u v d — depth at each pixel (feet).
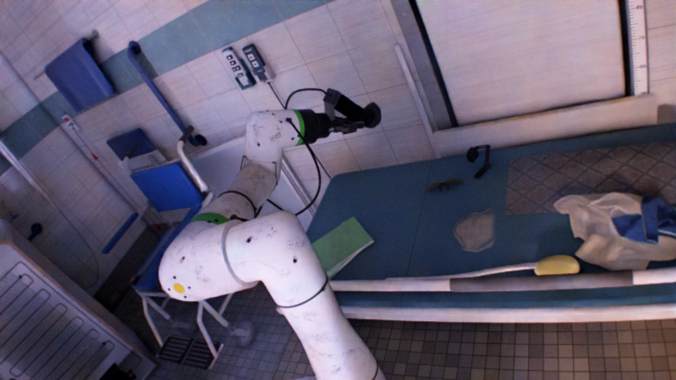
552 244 3.470
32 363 5.534
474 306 3.377
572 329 4.471
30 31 6.712
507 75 4.359
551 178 4.052
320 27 5.079
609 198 3.477
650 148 3.713
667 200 3.203
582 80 4.101
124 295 9.382
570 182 3.894
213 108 6.647
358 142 6.198
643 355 3.847
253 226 2.154
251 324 6.590
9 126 7.510
